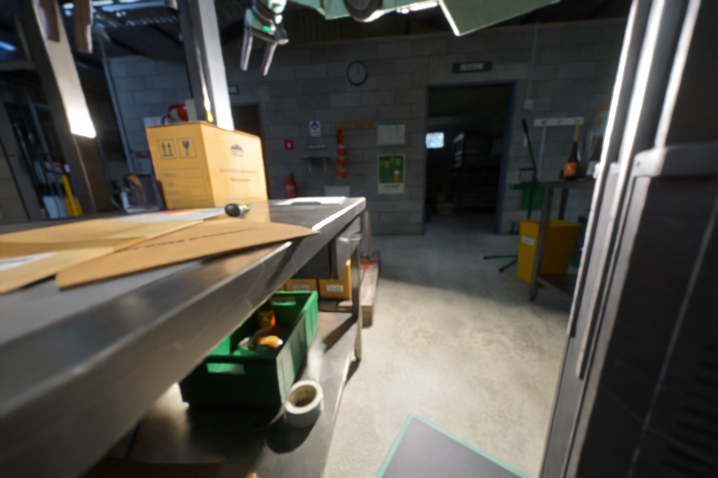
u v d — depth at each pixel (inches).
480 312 63.23
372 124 142.53
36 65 24.30
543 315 61.14
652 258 5.91
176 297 5.46
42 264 6.95
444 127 308.55
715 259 5.04
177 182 28.75
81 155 26.38
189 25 38.88
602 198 9.38
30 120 256.08
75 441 3.35
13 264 7.13
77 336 4.09
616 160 9.00
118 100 152.96
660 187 5.68
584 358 8.44
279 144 150.81
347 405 37.54
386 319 61.00
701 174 4.88
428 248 125.56
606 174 9.23
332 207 26.03
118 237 10.22
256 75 142.33
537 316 60.76
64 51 25.02
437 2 17.63
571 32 124.23
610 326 6.94
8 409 2.78
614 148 8.96
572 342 10.91
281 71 140.62
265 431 24.04
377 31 293.44
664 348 5.80
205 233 11.84
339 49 135.29
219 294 6.17
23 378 3.20
